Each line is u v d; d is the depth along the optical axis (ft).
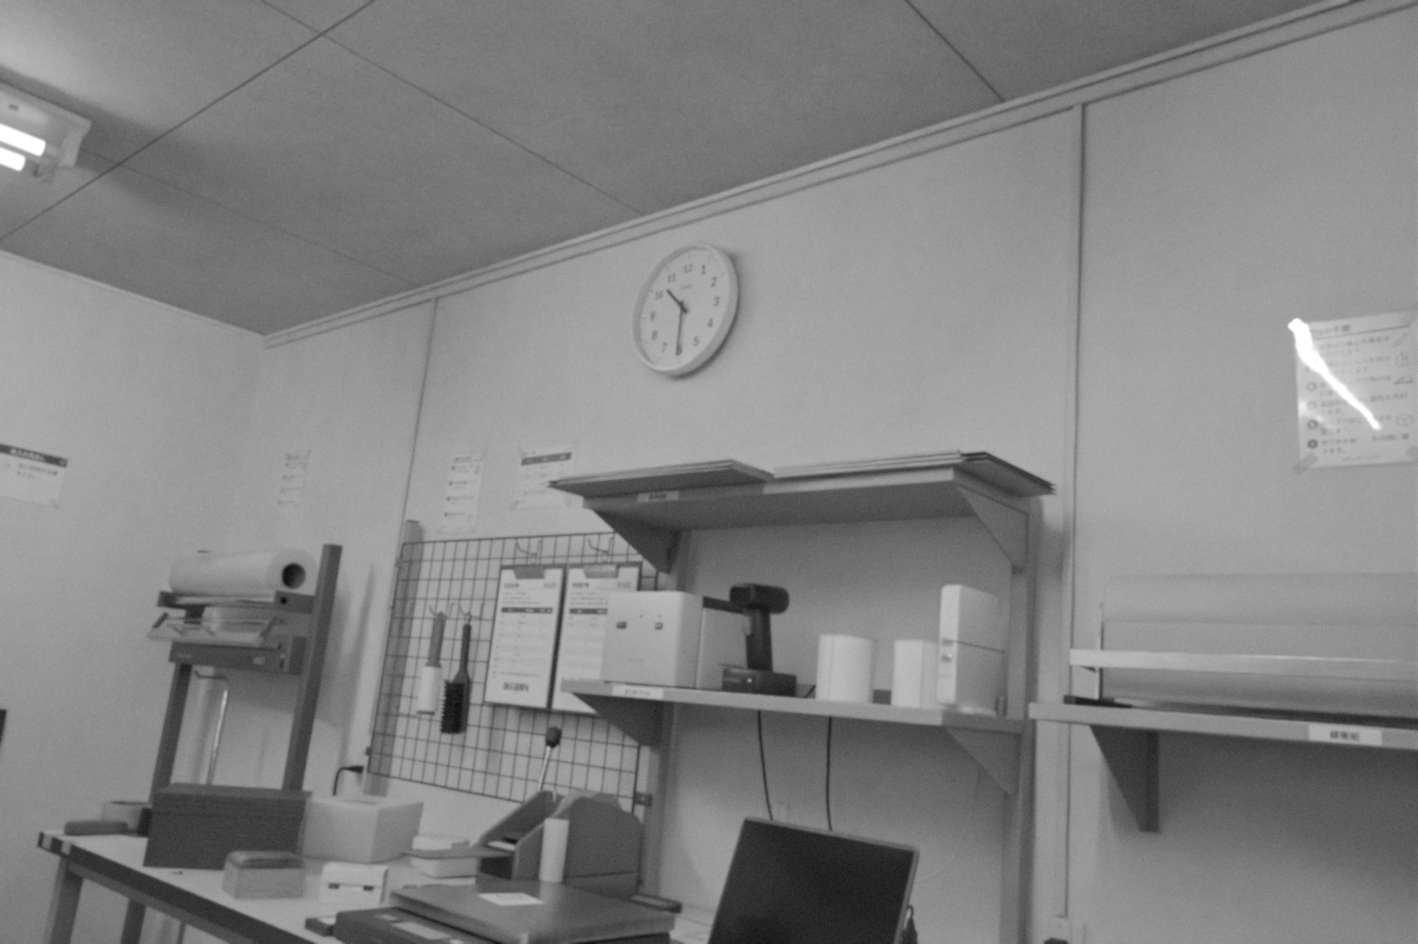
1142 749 5.231
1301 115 5.514
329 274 10.596
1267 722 4.241
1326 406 5.133
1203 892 5.024
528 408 9.195
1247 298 5.487
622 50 6.494
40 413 10.970
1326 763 4.818
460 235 9.386
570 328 9.060
